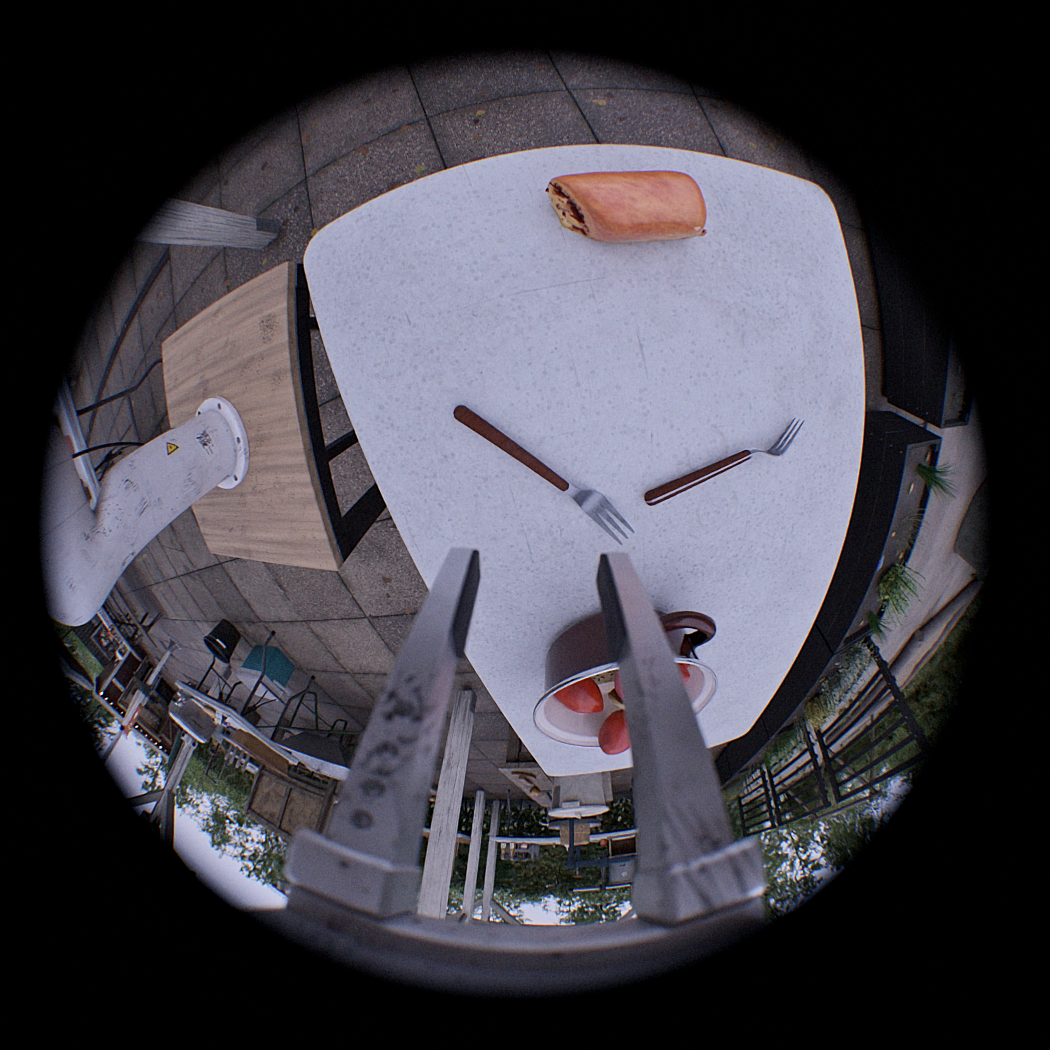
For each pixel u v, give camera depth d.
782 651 0.443
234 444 0.284
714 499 0.306
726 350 0.229
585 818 1.572
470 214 0.185
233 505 0.343
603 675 0.437
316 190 0.534
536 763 1.446
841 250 0.120
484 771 2.733
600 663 0.313
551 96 0.335
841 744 5.232
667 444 0.281
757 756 1.924
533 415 0.278
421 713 0.051
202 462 0.234
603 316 0.229
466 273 0.216
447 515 0.335
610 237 0.172
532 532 0.339
